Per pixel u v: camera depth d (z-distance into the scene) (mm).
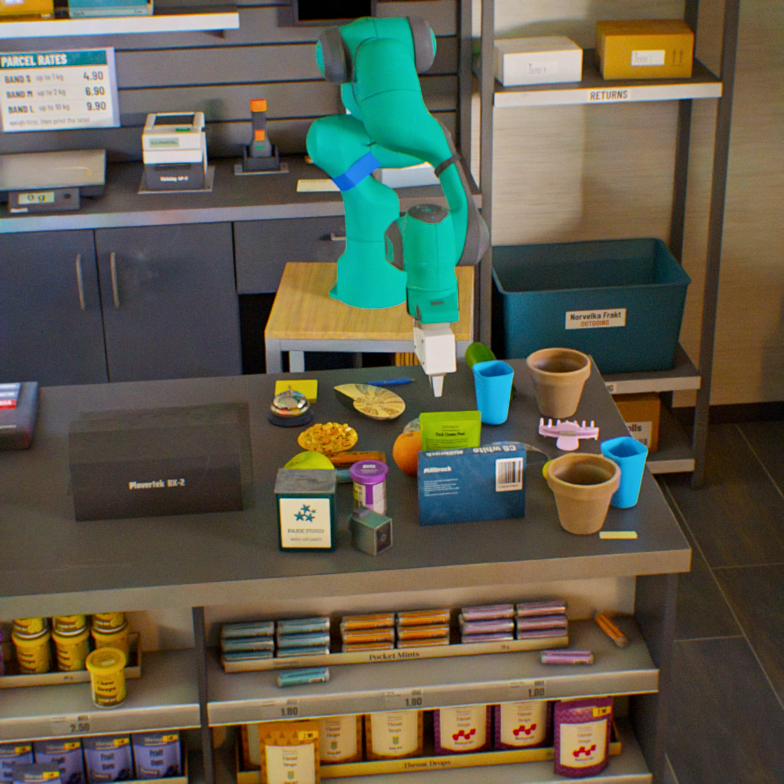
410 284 2783
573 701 2718
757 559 4254
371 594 2752
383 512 2649
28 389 3022
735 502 4520
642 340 4410
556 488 2550
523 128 4493
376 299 3387
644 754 2805
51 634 2721
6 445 2870
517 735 2792
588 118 4499
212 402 3038
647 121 4520
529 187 4567
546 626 2739
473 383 3091
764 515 4454
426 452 2591
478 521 2633
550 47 4102
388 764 2775
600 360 4427
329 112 4395
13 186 4076
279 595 2507
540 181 4563
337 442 2857
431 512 2614
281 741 2686
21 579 2501
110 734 2729
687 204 4638
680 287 4343
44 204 4047
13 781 2730
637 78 4120
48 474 2799
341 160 3271
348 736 2764
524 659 2713
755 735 3603
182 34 4266
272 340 3306
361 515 2550
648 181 4596
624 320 4373
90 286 4116
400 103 2853
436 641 2721
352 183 3291
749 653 3880
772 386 4916
